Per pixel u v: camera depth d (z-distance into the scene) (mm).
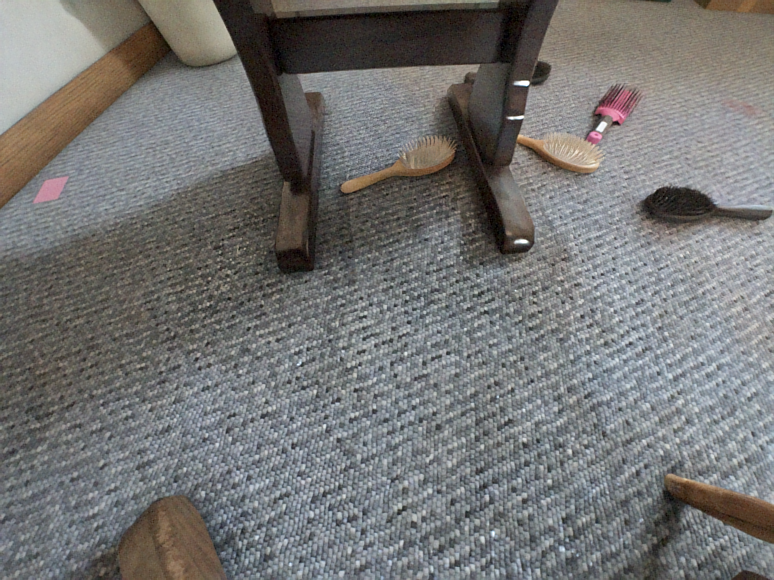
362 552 276
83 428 330
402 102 662
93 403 344
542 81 690
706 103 670
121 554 235
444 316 400
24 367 366
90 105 635
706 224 480
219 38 732
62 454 317
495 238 460
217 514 291
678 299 410
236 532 284
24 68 526
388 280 428
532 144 568
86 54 623
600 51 801
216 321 398
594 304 407
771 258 445
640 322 393
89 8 617
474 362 369
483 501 296
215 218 491
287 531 285
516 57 355
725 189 523
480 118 489
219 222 486
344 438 327
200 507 294
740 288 418
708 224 480
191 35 695
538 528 284
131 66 715
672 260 444
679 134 606
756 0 944
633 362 366
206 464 313
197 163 563
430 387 354
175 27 675
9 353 375
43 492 299
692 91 697
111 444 322
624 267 437
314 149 517
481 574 268
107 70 661
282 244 410
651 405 340
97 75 641
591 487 301
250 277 432
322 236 469
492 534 283
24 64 525
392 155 567
